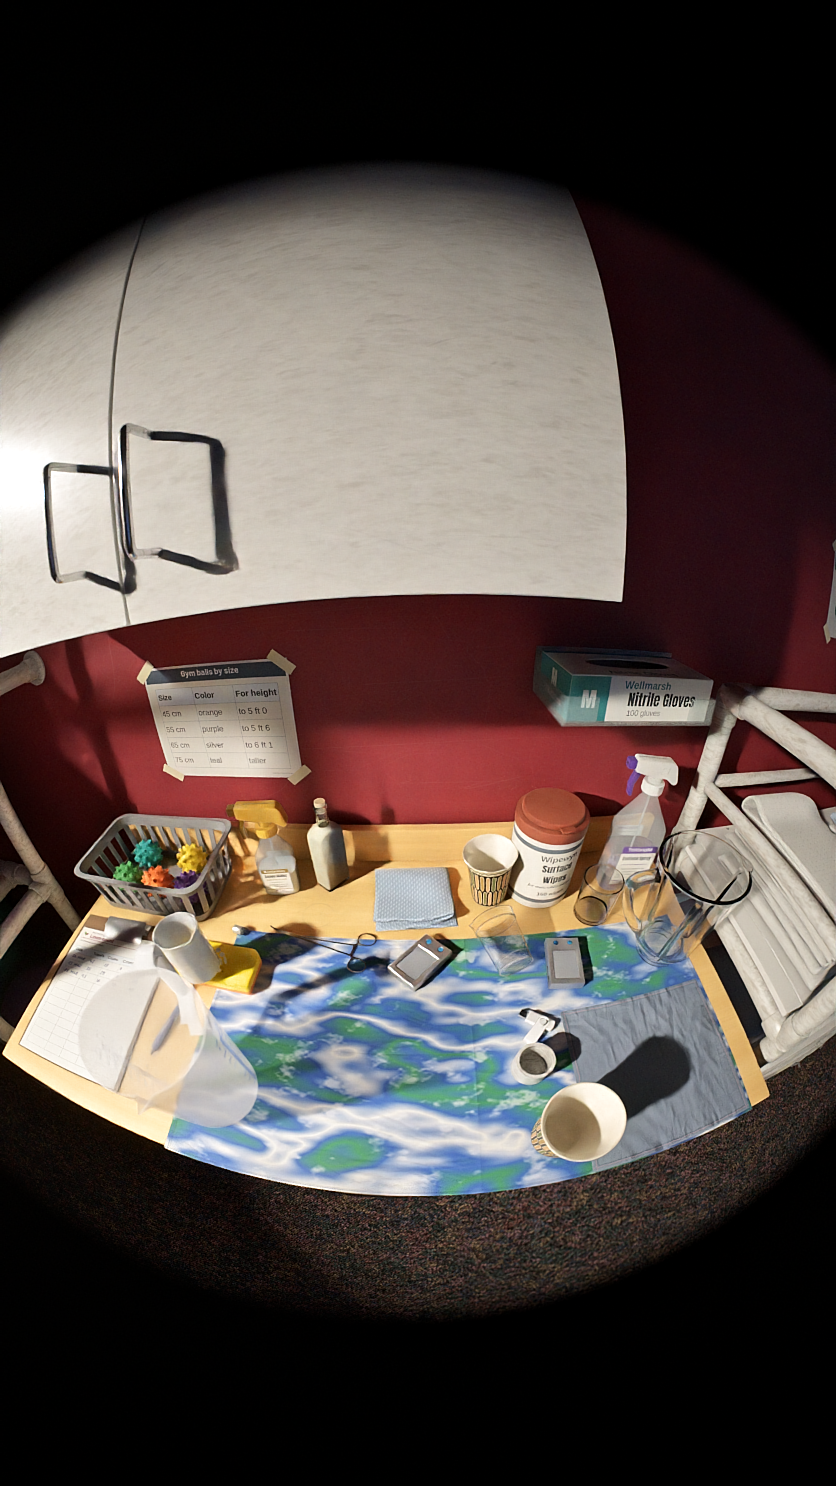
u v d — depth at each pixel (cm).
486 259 12.2
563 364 16.4
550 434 19.1
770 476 37.8
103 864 87.2
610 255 21.8
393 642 58.2
